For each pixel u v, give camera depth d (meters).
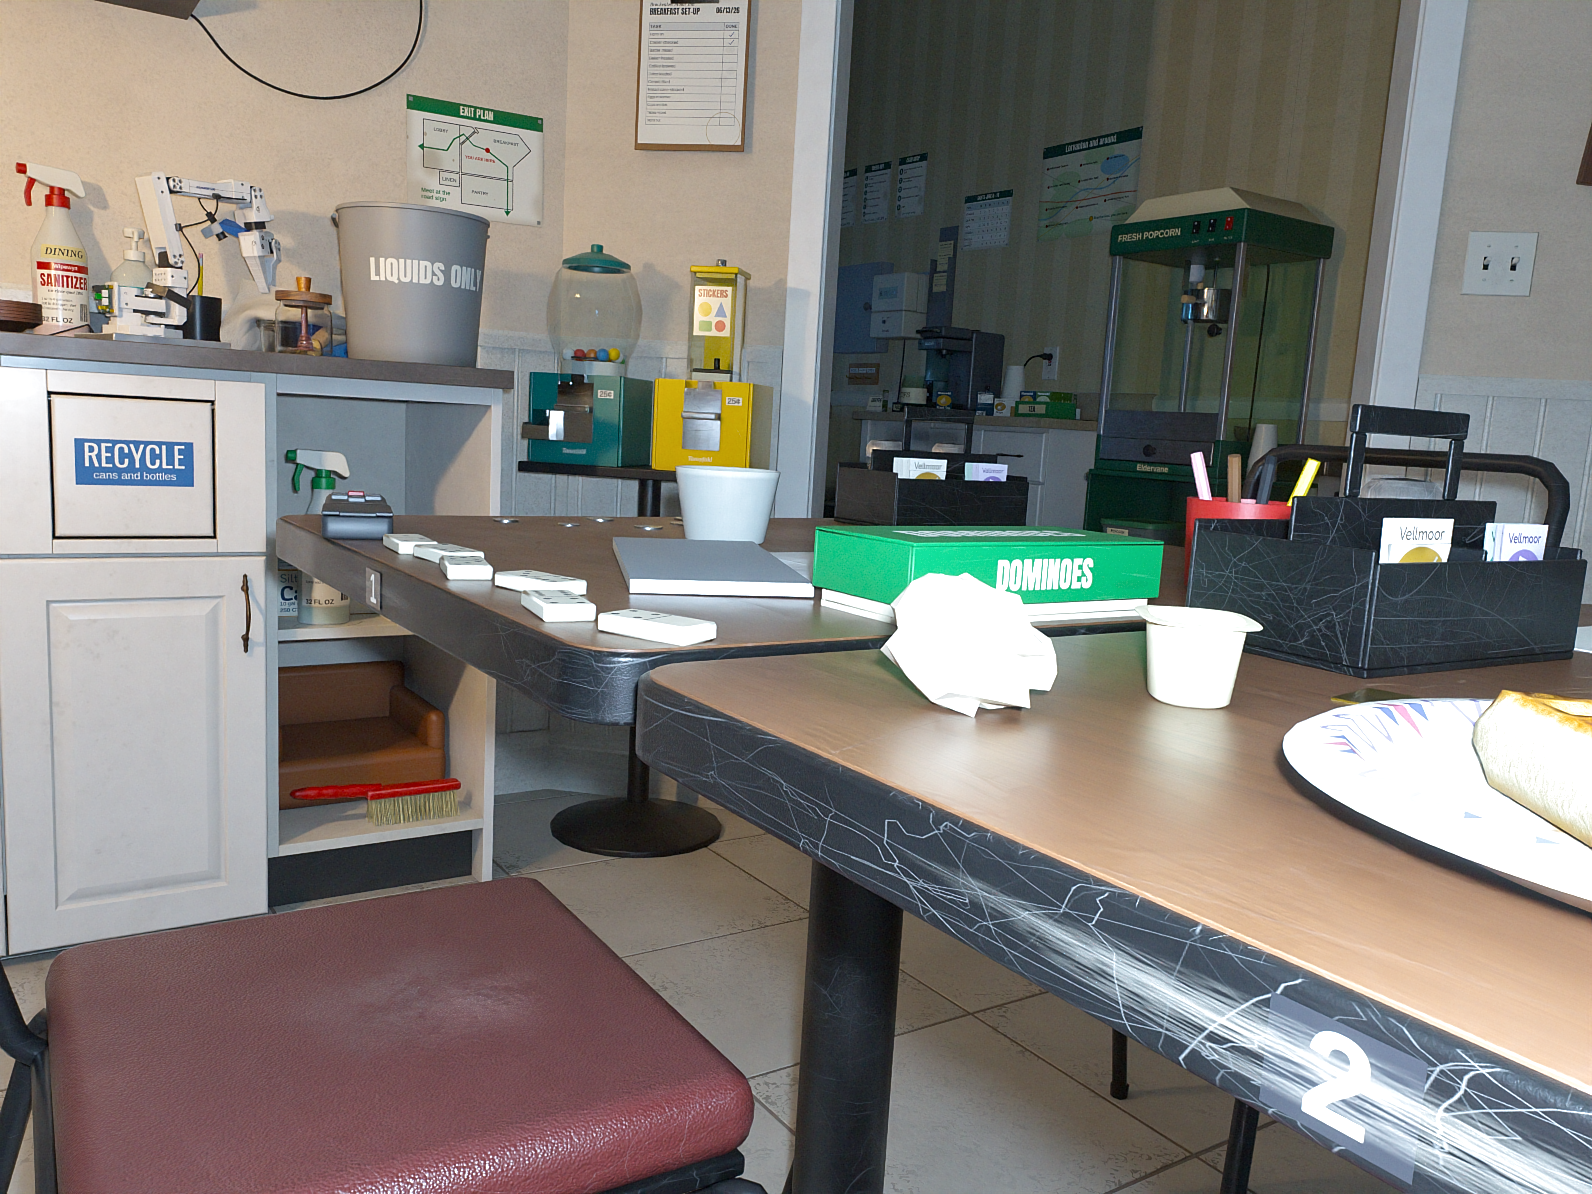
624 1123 0.683
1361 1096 0.219
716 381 2.338
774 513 2.584
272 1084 0.689
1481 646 0.572
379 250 1.934
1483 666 0.576
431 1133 0.651
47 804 1.778
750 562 0.759
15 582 1.715
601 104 2.554
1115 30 4.039
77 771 1.793
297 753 2.191
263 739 1.928
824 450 2.677
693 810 2.603
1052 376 4.316
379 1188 0.614
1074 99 4.195
